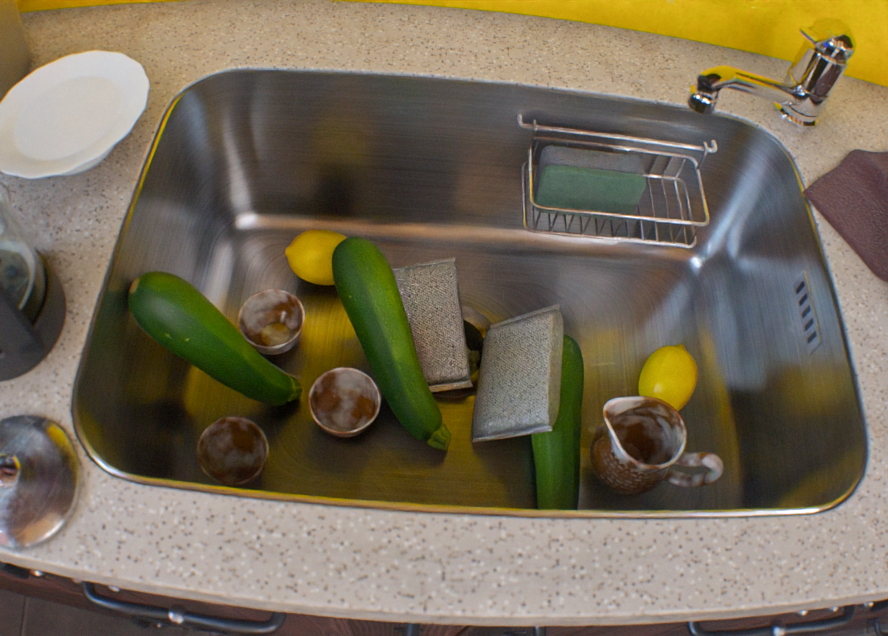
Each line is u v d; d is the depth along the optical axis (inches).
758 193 25.23
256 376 22.72
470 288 28.59
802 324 21.75
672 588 15.27
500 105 24.02
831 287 20.25
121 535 14.79
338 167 27.00
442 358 25.56
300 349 26.60
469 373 25.68
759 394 24.66
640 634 27.32
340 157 26.52
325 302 27.72
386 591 14.84
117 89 20.20
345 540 15.35
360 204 28.80
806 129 23.85
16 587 32.05
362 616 15.70
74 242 18.69
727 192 26.58
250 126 25.05
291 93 23.69
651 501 24.64
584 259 29.73
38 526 14.25
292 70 23.02
